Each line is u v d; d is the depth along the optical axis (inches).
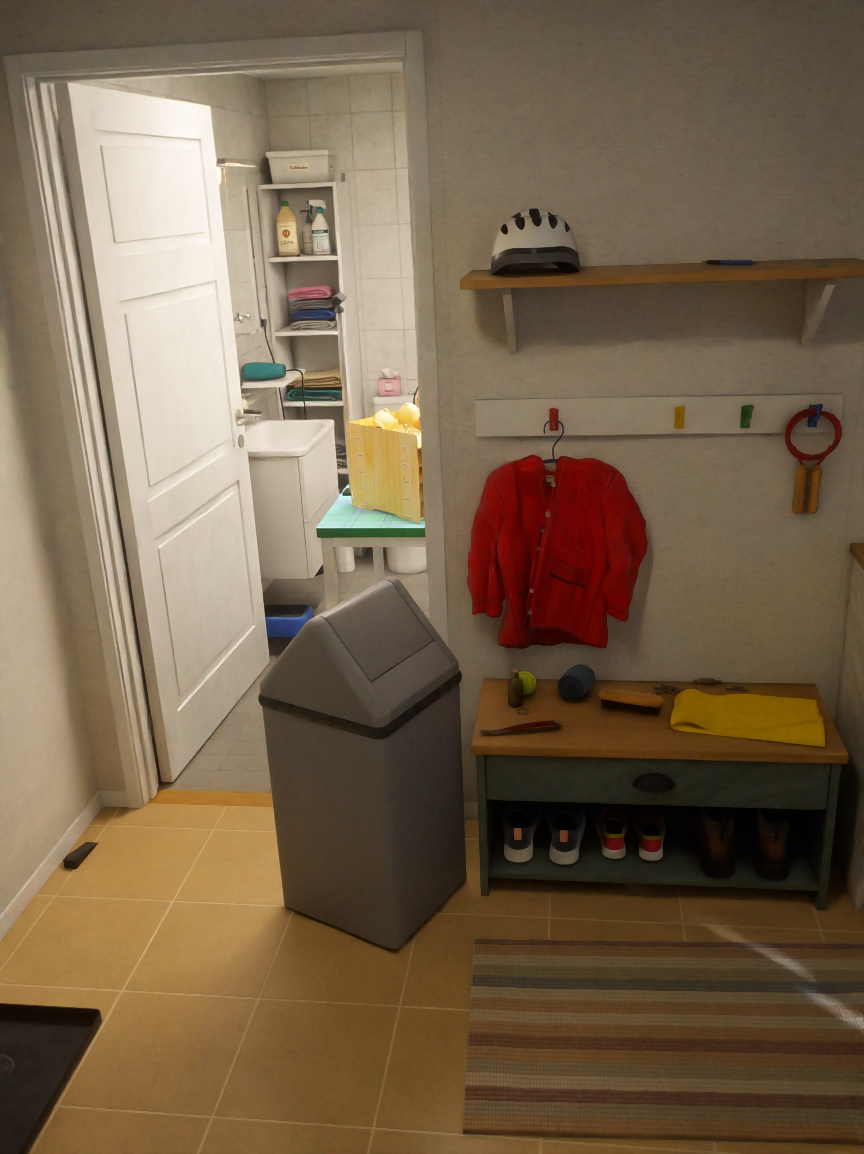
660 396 101.87
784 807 100.39
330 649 92.13
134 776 124.95
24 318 107.12
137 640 137.74
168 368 126.96
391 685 94.13
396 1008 93.84
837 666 110.04
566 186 96.59
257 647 158.62
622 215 96.90
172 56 96.21
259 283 190.05
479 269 100.11
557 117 94.63
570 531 105.43
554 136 95.22
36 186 101.81
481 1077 85.58
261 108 190.76
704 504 105.60
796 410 100.50
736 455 103.48
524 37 92.66
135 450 119.07
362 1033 91.21
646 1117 81.30
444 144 96.55
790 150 93.34
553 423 101.59
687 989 94.23
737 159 94.10
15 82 98.63
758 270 87.21
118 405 114.96
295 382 201.39
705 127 93.50
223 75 170.23
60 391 108.94
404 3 92.83
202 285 136.39
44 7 96.45
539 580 105.66
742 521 105.76
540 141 95.50
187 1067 88.41
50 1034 92.42
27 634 110.04
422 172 97.19
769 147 93.46
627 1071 85.81
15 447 107.51
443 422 105.79
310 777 98.59
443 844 104.68
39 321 107.04
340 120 193.12
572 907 105.98
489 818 108.22
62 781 117.72
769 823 102.78
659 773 100.68
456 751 103.92
